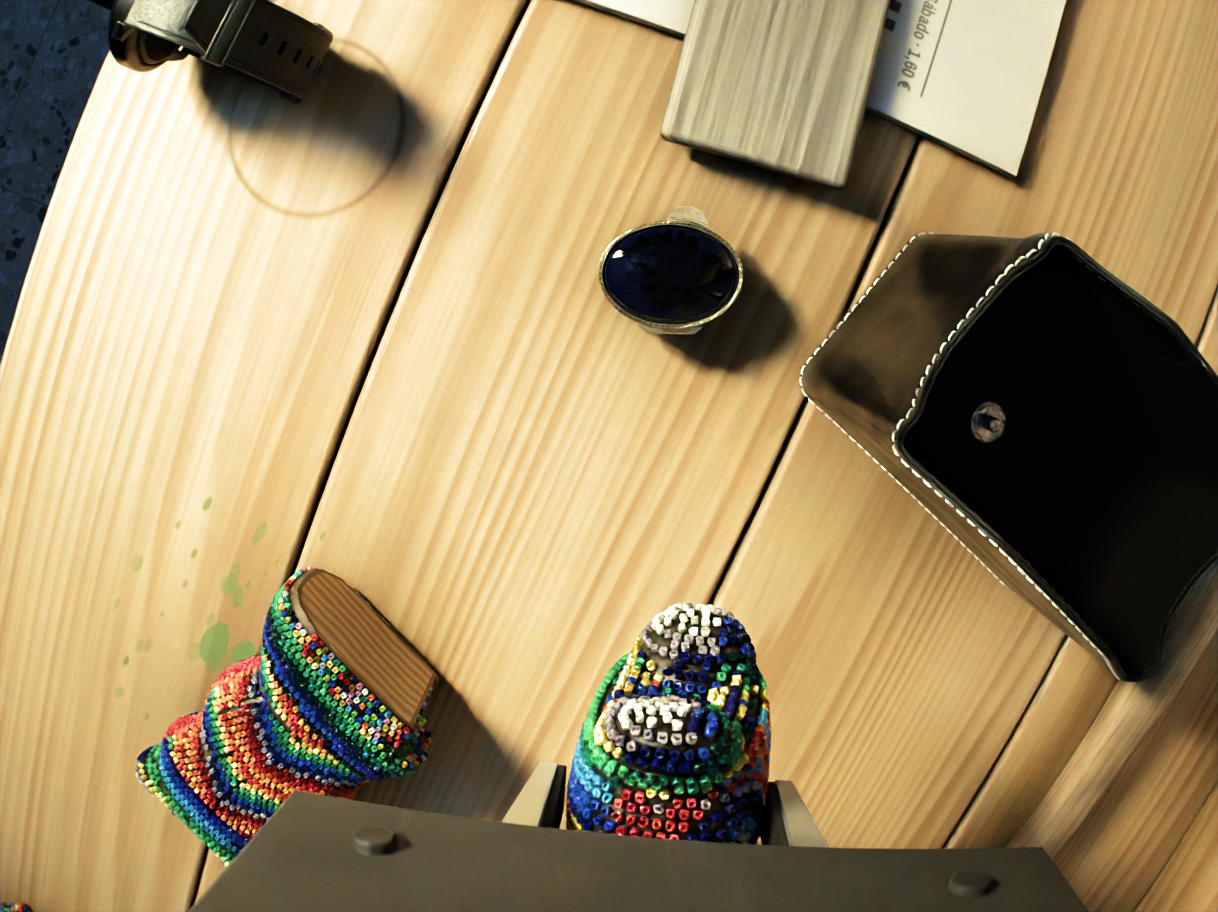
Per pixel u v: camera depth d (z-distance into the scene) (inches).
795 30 11.67
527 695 14.02
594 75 12.40
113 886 14.62
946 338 9.68
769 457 13.44
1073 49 12.40
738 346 13.14
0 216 46.01
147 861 14.51
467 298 12.93
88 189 12.43
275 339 12.95
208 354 12.96
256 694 12.20
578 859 5.16
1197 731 14.62
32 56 44.34
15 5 43.64
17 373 12.90
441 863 4.96
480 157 12.57
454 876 4.83
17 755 14.10
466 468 13.36
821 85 11.81
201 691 13.91
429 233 12.76
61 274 12.65
